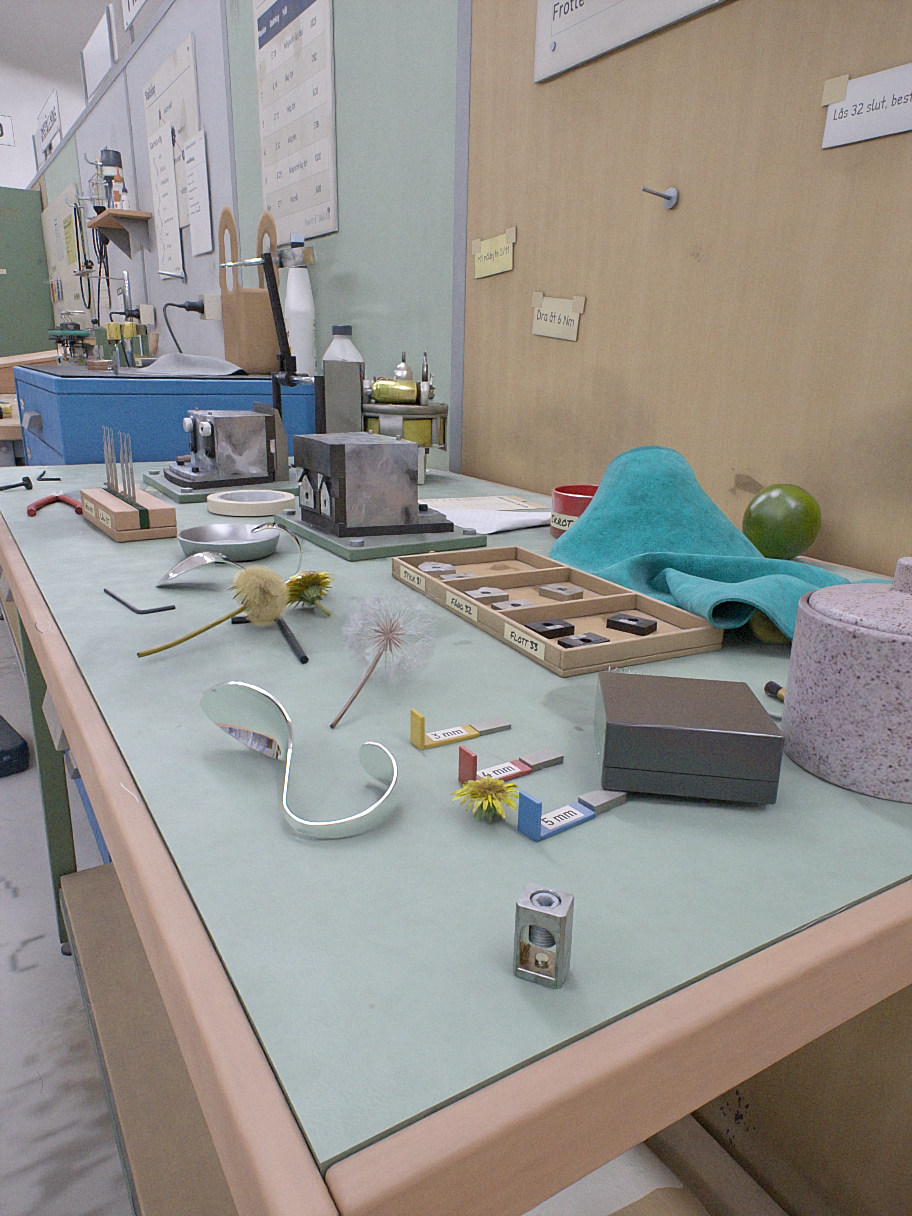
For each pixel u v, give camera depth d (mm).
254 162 2039
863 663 373
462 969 271
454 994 260
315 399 1147
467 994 260
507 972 270
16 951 1566
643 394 1036
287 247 1938
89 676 504
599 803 363
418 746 419
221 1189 955
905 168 739
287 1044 241
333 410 1274
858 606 387
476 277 1303
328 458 822
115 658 534
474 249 1298
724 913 301
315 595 626
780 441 878
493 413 1318
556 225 1133
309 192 1776
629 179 1011
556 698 486
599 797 367
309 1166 206
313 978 265
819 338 826
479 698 483
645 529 754
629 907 303
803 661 403
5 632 3281
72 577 719
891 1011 861
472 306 1328
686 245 950
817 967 281
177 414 1497
